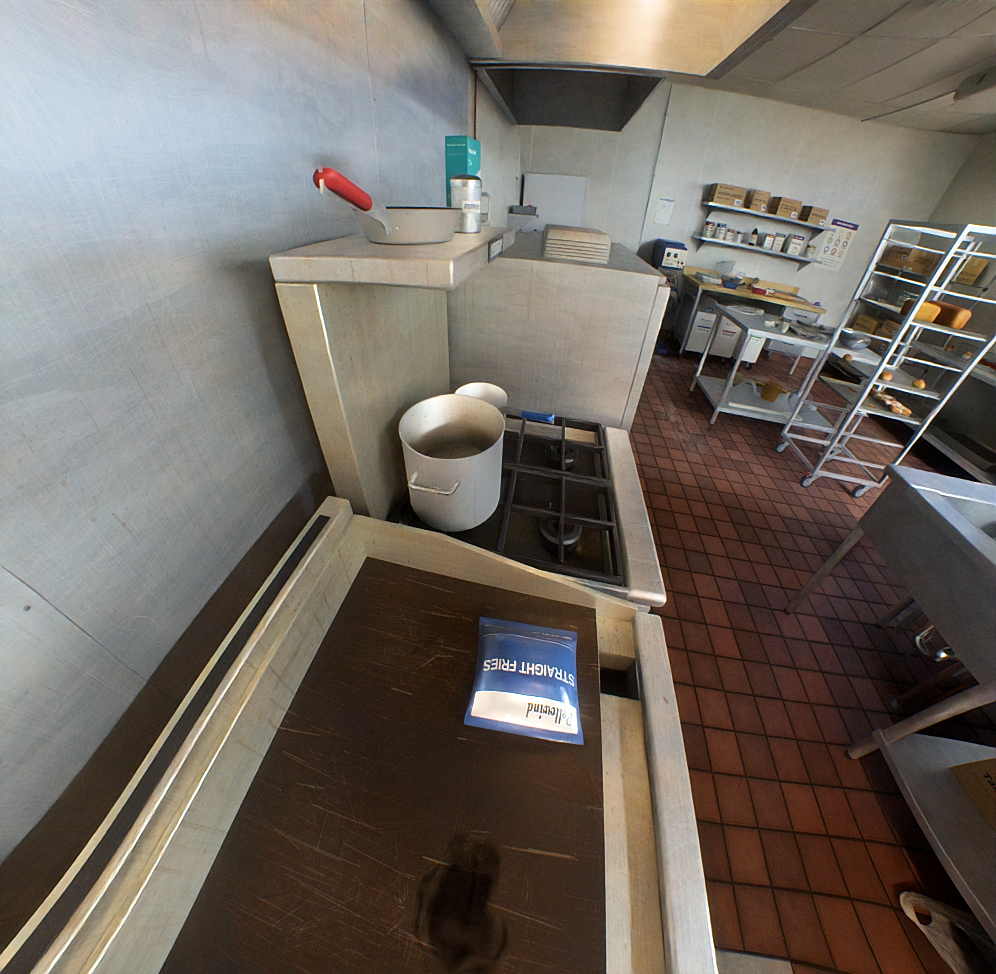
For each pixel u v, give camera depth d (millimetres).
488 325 1094
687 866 365
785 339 2413
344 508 616
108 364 331
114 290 324
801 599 1547
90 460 324
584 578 697
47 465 282
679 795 422
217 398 492
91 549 332
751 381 3081
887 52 1970
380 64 749
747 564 1888
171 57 325
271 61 460
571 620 622
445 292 1013
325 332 485
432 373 998
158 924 270
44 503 282
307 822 385
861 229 3610
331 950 303
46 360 271
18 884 279
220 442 508
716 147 3598
